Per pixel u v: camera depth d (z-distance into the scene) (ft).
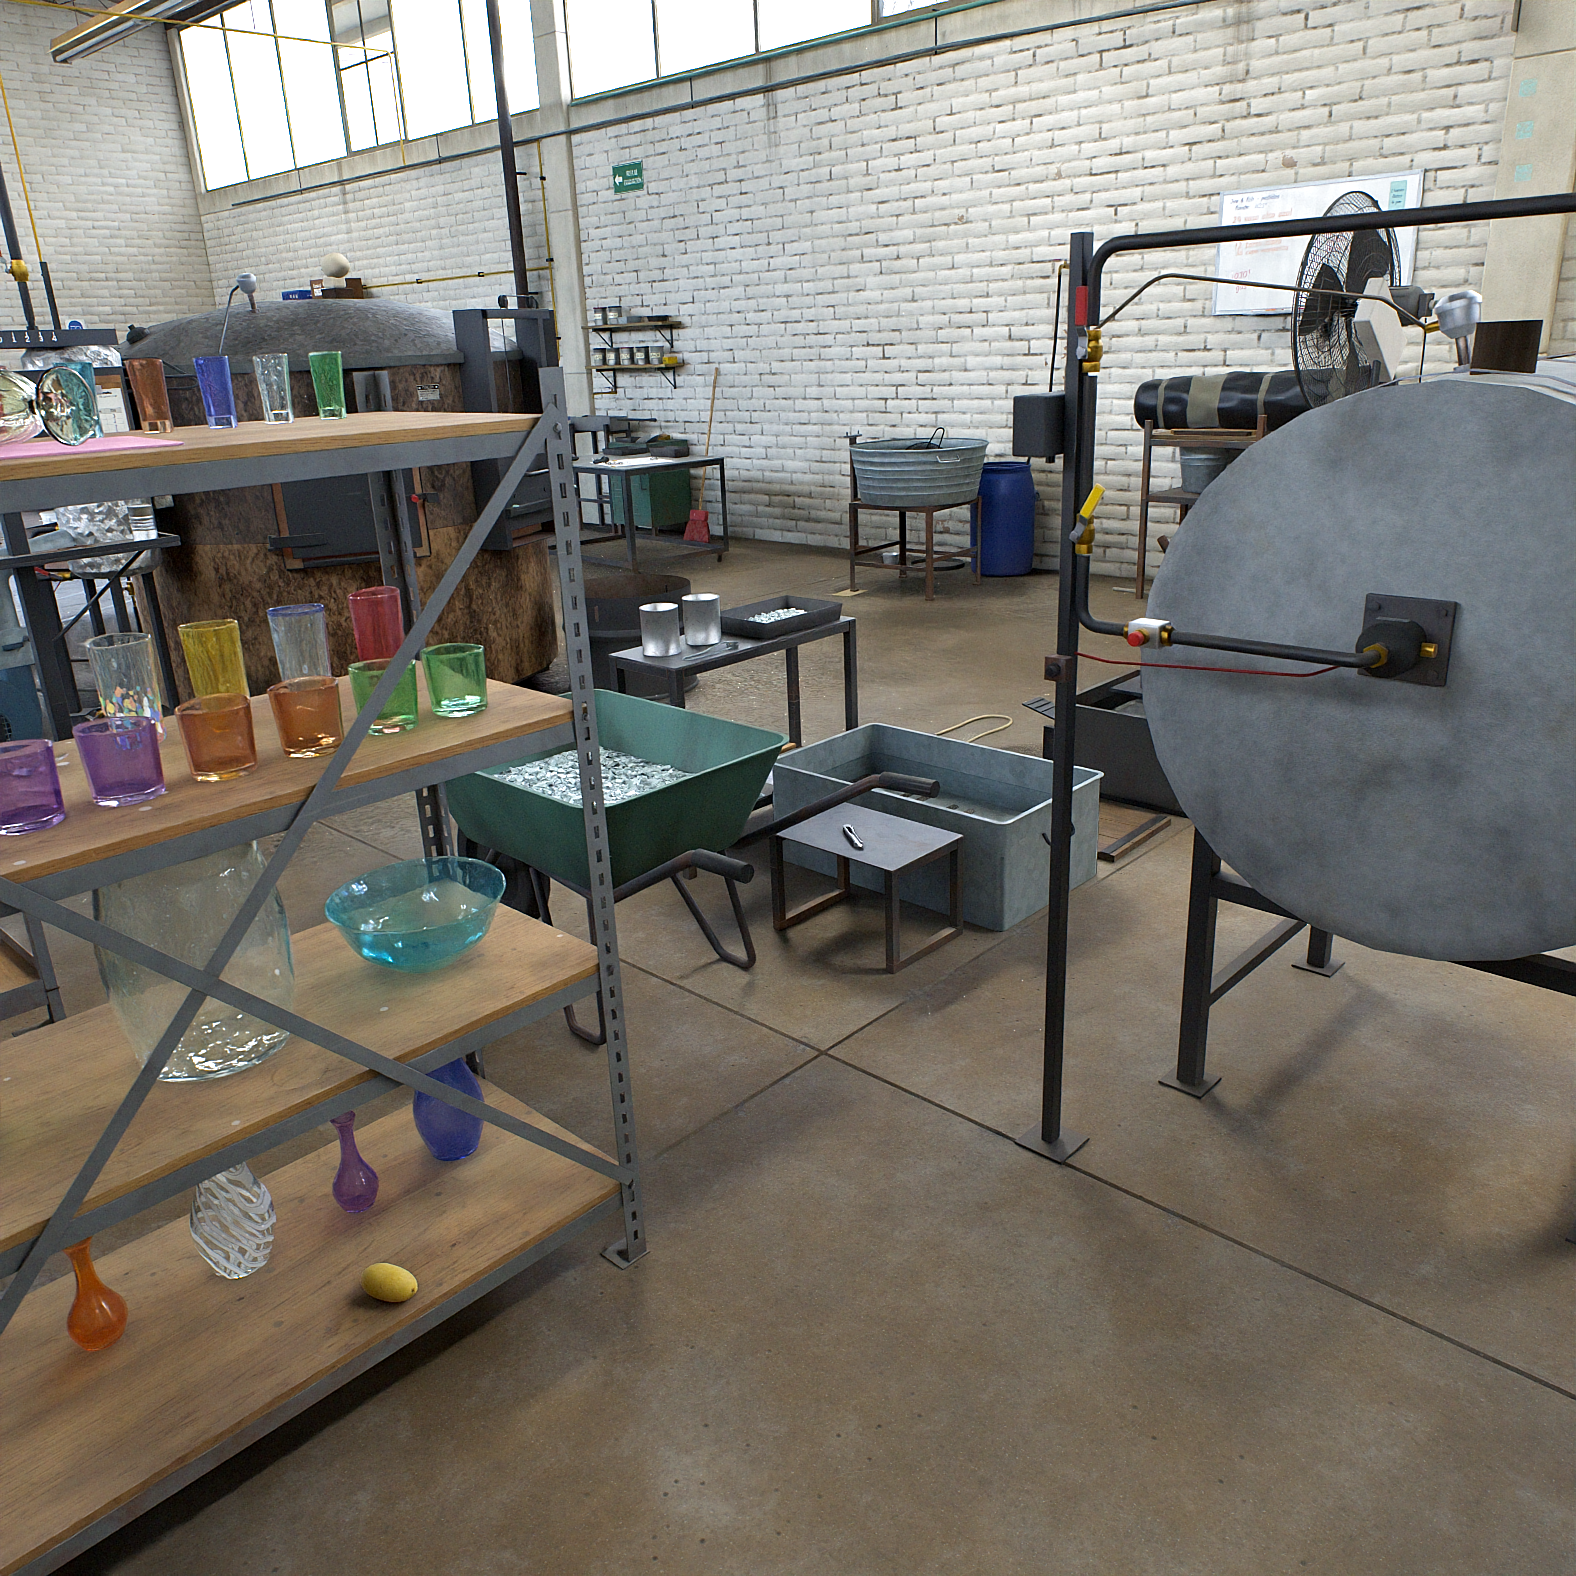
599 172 31.764
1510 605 5.745
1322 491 6.178
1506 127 18.433
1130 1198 7.267
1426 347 20.063
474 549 5.301
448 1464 5.733
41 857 4.389
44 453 4.291
